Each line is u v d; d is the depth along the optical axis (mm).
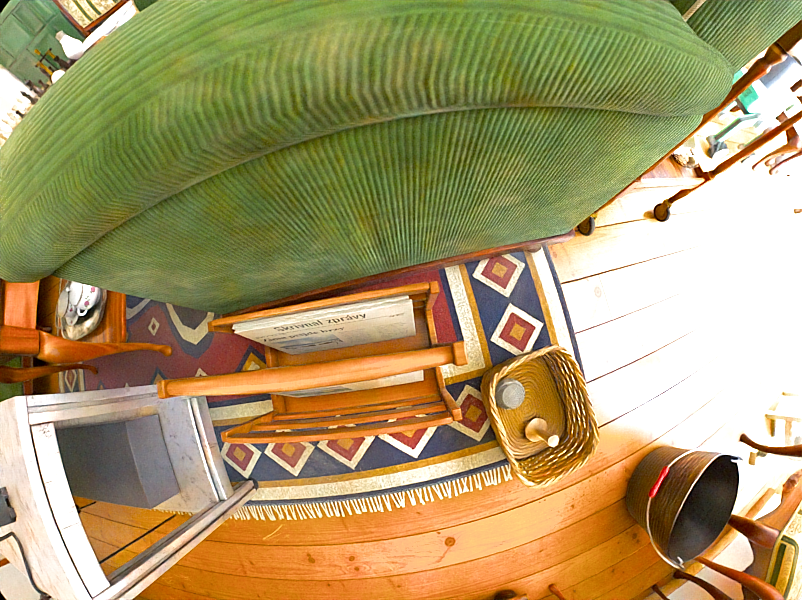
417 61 104
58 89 55
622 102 140
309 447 597
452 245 444
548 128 187
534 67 112
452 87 124
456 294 662
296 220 249
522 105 157
